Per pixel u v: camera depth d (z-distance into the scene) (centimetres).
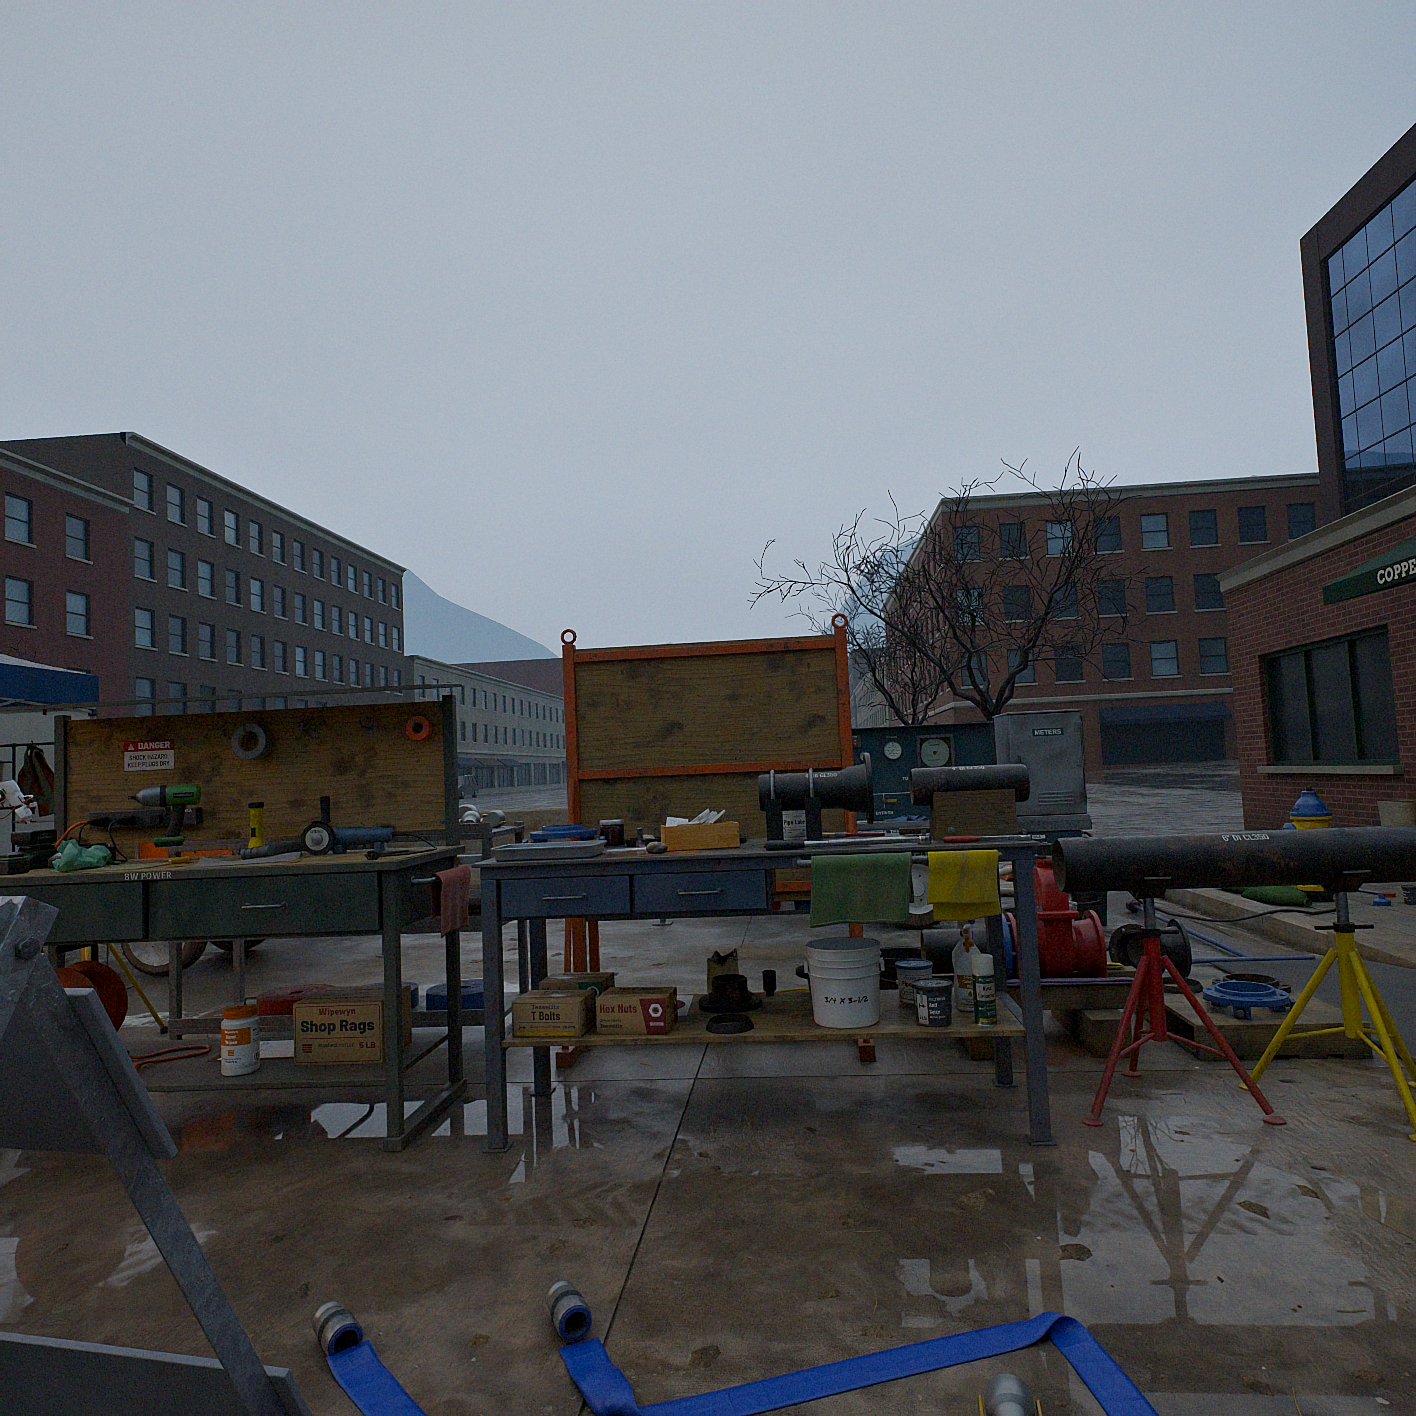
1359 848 299.4
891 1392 173.3
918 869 653.9
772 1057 375.4
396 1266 226.8
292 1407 110.8
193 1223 255.3
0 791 654.6
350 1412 175.2
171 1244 97.7
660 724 412.4
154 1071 322.7
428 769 362.5
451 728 361.4
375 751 364.6
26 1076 95.3
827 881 281.8
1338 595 905.5
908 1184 257.4
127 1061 91.8
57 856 337.6
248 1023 314.7
